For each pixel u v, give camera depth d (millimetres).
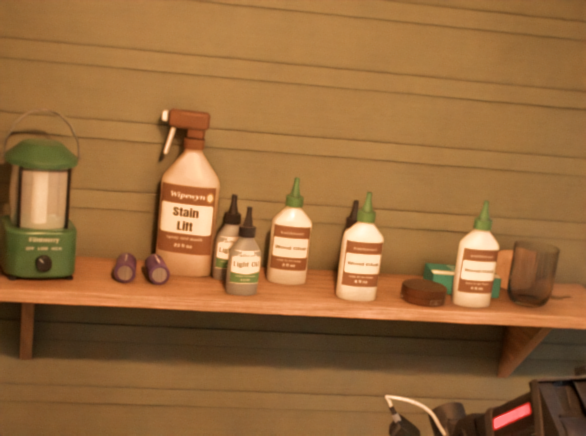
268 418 2164
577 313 2014
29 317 1898
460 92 2029
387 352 2162
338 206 2058
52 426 2090
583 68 2060
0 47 1865
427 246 2113
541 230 2141
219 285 1934
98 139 1944
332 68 1975
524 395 1739
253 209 2027
